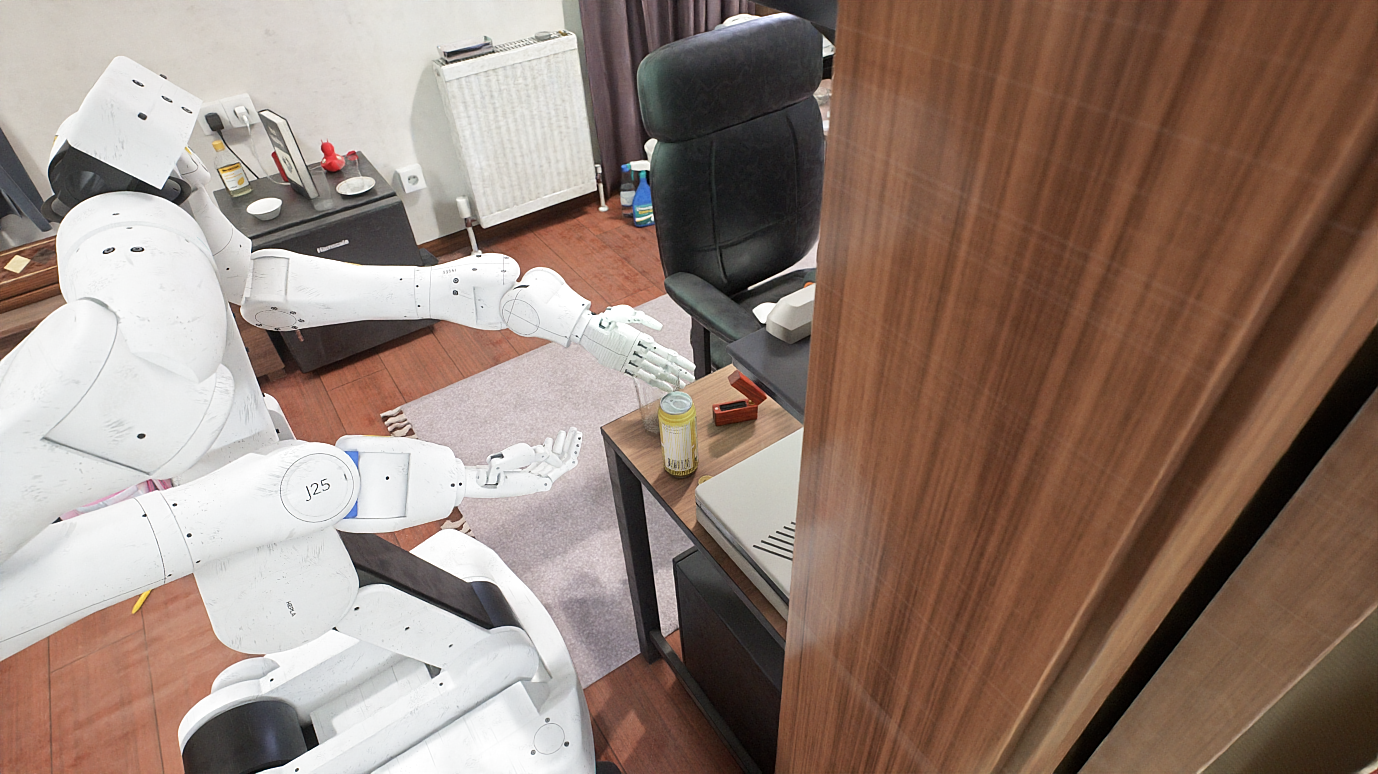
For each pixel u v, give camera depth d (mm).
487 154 2700
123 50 2077
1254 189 177
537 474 890
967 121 236
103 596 600
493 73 2557
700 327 1550
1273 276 182
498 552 1859
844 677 490
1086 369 237
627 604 1733
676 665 1474
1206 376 205
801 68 1606
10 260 2036
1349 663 445
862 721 495
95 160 575
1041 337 246
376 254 2284
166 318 501
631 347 1124
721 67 1489
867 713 483
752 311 1780
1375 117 158
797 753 637
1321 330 195
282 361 2384
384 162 2642
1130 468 238
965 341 275
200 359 515
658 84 1448
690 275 1552
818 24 435
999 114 225
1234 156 178
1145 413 226
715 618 1279
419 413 2255
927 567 357
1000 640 333
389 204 2229
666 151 1542
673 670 1488
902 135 260
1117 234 210
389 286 1077
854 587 427
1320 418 371
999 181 235
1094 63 196
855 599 432
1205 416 221
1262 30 163
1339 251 181
